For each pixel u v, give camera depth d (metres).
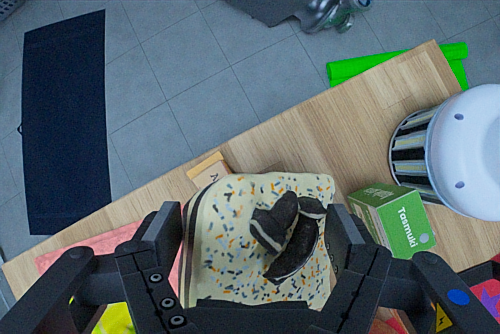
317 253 0.158
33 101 1.356
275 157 0.344
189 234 0.140
